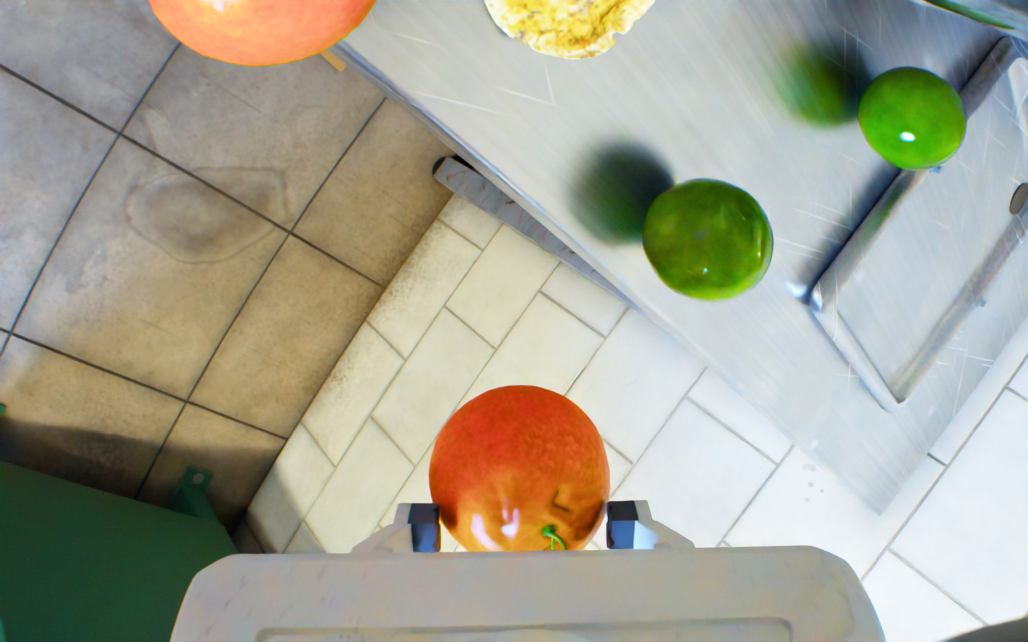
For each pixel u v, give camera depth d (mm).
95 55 773
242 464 1278
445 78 267
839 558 257
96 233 905
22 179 794
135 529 1000
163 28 813
